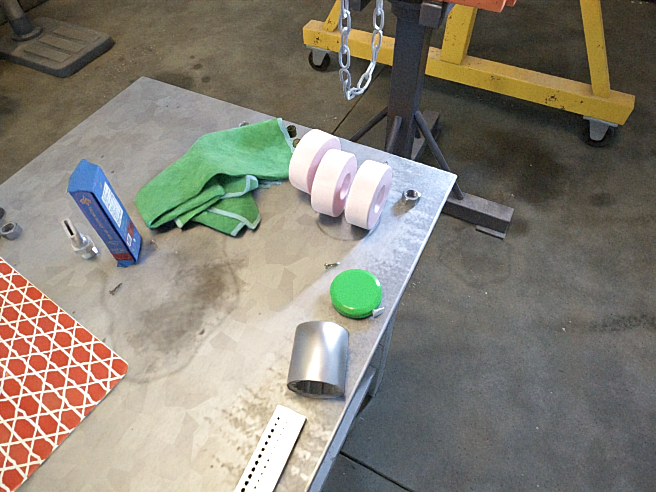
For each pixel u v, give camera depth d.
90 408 0.353
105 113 0.599
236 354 0.381
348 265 0.435
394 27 2.102
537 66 1.867
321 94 1.783
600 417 0.993
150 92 0.627
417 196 0.474
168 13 2.261
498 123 1.640
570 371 1.060
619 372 1.054
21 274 0.439
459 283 1.221
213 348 0.385
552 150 1.542
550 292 1.195
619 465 0.931
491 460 0.946
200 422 0.347
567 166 1.491
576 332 1.121
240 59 1.964
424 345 1.113
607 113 1.412
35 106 1.795
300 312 0.404
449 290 1.208
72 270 0.440
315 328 0.344
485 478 0.925
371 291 0.401
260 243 0.455
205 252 0.449
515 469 0.934
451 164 1.512
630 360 1.072
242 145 0.526
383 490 0.918
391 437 0.981
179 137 0.563
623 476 0.918
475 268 1.250
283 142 0.529
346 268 0.433
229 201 0.468
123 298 0.419
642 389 1.028
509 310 1.166
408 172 0.512
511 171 1.484
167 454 0.333
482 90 1.770
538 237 1.311
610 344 1.099
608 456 0.942
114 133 0.572
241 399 0.357
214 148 0.500
